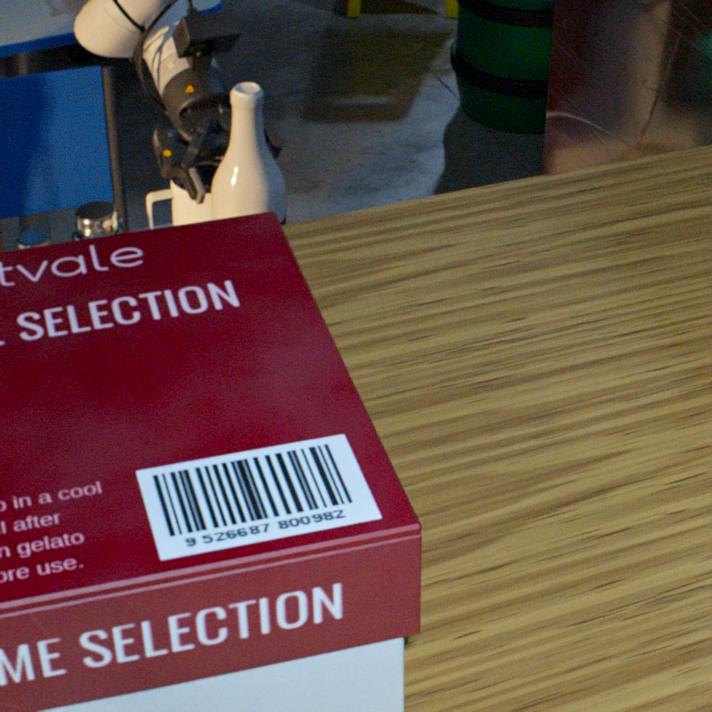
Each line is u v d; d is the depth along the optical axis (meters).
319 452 0.398
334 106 3.882
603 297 0.627
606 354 0.597
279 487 0.386
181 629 0.368
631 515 0.526
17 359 0.414
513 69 3.735
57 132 2.215
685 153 0.729
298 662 0.394
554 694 0.460
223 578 0.365
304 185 3.564
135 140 3.657
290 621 0.381
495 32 3.695
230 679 0.388
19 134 2.192
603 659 0.473
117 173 2.267
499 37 3.698
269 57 4.069
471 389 0.571
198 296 0.447
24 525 0.364
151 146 3.641
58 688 0.362
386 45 4.188
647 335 0.609
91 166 2.252
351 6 4.292
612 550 0.512
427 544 0.504
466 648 0.470
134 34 1.805
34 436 0.390
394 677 0.411
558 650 0.474
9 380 0.406
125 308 0.438
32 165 2.217
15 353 0.416
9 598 0.344
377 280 0.619
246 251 0.468
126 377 0.413
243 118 1.666
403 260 0.633
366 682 0.408
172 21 1.839
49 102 2.195
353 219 0.653
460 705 0.452
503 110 3.804
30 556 0.356
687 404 0.578
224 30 1.772
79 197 2.262
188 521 0.372
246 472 0.389
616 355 0.597
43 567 0.354
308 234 0.641
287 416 0.408
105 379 0.412
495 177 3.678
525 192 0.685
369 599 0.388
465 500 0.523
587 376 0.584
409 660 0.463
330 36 4.203
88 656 0.361
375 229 0.649
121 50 1.817
